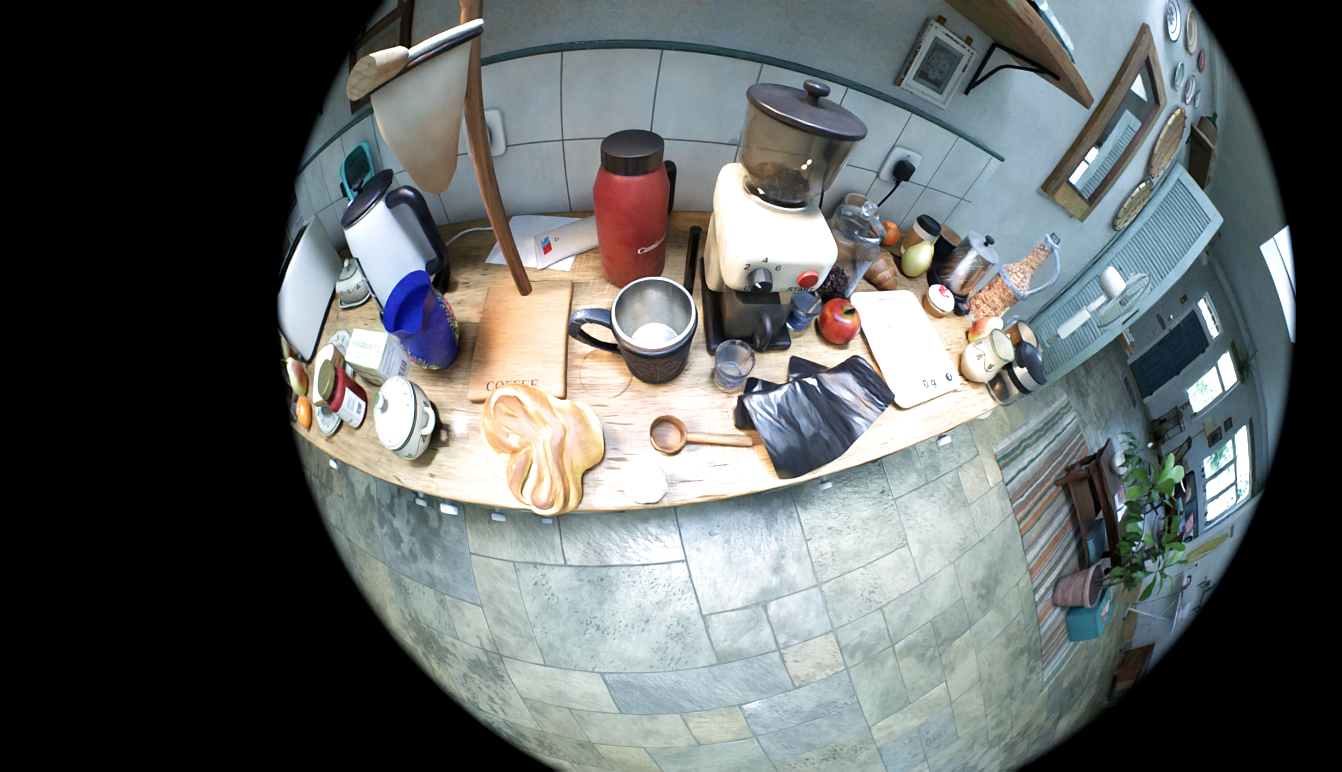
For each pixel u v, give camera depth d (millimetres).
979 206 784
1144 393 3349
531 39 219
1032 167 678
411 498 444
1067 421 1993
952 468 1430
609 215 327
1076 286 1650
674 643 647
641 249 383
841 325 457
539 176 398
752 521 1042
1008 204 802
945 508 1279
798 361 454
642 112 387
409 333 160
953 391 524
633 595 723
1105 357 3256
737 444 351
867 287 608
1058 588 974
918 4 314
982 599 976
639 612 688
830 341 486
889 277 595
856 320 462
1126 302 885
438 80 63
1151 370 3244
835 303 472
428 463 177
